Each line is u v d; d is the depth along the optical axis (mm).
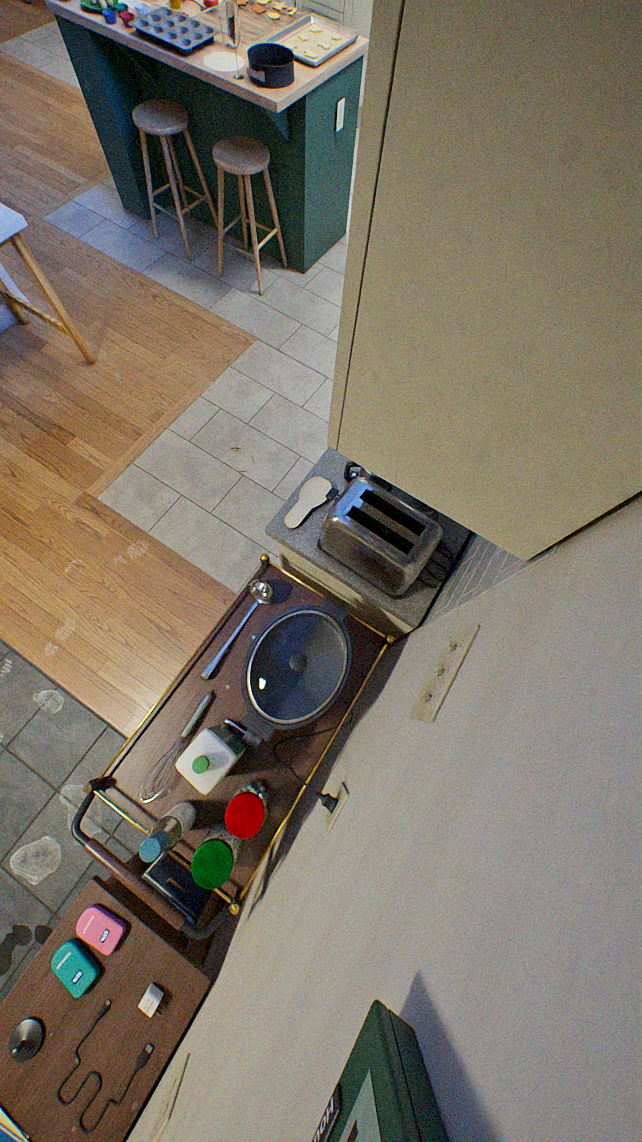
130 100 2340
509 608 497
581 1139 136
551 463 364
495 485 428
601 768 220
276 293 2648
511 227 242
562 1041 159
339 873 508
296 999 409
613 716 234
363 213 284
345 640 886
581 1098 143
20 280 2538
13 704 1668
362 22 2896
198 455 2161
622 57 173
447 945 251
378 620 1129
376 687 1090
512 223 240
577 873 196
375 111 235
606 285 239
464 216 251
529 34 182
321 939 439
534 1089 158
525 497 417
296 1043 356
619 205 209
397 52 210
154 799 905
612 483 345
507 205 235
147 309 2520
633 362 263
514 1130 156
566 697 286
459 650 569
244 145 2146
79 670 1732
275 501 2091
